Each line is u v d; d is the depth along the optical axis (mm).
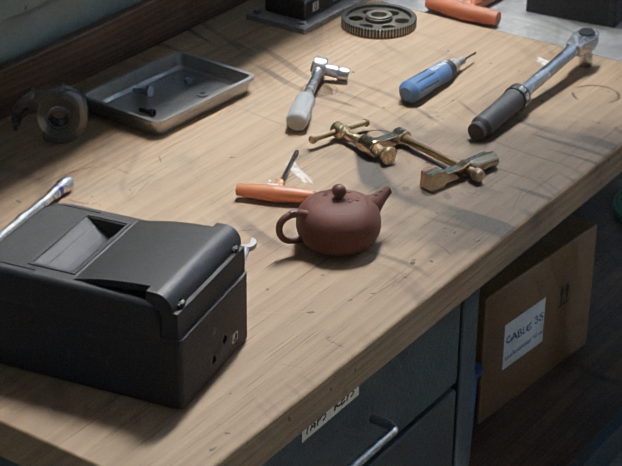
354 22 2659
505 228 2097
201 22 2671
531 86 2391
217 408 1753
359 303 1938
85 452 1684
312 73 2449
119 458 1676
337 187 2016
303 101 2344
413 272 2000
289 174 2220
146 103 2403
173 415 1741
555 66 2438
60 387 1783
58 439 1703
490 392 2928
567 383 3044
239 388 1785
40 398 1765
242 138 2313
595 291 3327
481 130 2295
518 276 2885
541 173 2229
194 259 1753
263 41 2613
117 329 1732
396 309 1927
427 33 2648
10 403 1757
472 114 2388
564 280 3016
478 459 2843
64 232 1825
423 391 2093
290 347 1855
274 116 2376
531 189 2189
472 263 2025
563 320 3060
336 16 2699
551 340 3047
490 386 2921
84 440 1702
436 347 2090
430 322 1974
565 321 3068
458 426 2217
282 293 1955
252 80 2431
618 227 3557
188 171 2224
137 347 1732
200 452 1686
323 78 2476
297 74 2504
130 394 1762
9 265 1765
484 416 2937
